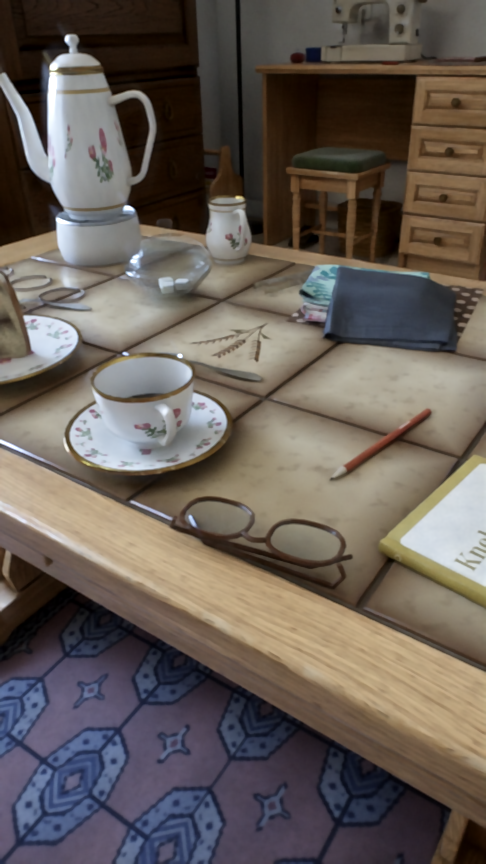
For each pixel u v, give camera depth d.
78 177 0.959
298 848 0.810
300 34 3.027
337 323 0.768
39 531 0.486
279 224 3.118
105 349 0.762
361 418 0.608
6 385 0.684
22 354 0.721
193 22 2.481
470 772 0.326
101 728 0.957
